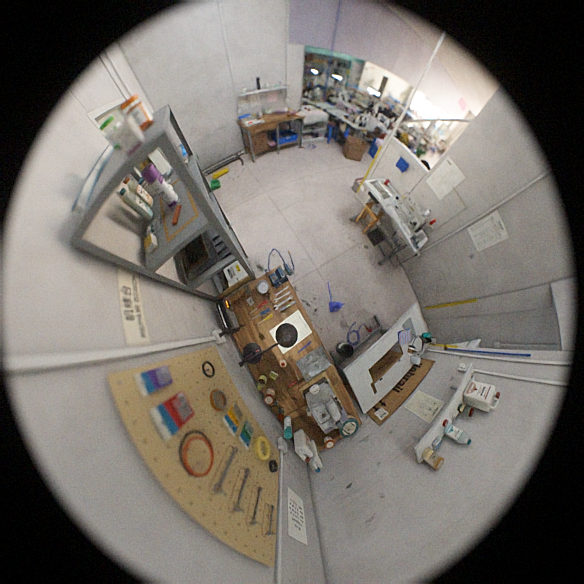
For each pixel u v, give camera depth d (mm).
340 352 1675
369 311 1939
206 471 214
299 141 2492
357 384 1083
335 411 688
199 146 1742
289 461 692
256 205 2182
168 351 405
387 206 1368
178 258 756
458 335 1249
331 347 1866
